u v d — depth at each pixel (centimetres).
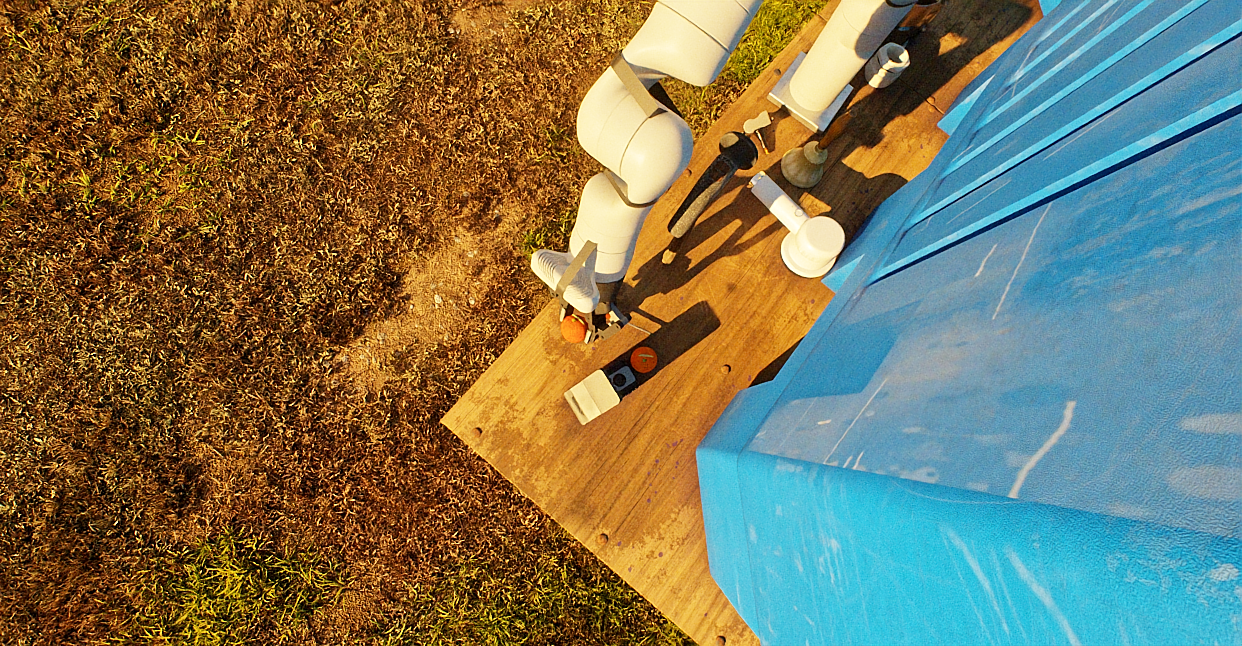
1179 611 12.5
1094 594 14.6
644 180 37.3
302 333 121.2
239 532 109.7
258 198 127.1
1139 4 42.6
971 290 31.9
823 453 33.3
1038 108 46.0
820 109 84.7
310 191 129.1
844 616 29.4
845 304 53.8
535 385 69.9
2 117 122.7
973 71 94.0
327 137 133.3
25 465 107.9
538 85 145.4
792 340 76.7
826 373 43.6
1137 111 30.1
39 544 104.9
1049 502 16.8
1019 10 99.2
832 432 34.4
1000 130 50.5
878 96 89.5
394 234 129.5
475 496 118.2
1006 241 32.6
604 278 50.7
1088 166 30.5
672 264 76.8
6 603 101.4
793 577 36.4
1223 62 26.1
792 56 88.9
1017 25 98.2
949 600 20.6
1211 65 26.9
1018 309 26.1
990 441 21.1
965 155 54.9
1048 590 16.0
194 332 117.7
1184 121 25.7
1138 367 17.5
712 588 67.2
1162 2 38.5
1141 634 13.4
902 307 39.6
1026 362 22.7
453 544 115.8
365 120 135.8
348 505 113.7
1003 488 18.8
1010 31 97.6
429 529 115.6
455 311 127.3
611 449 69.4
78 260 117.8
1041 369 21.5
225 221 124.8
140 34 132.4
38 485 107.3
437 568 114.1
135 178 123.9
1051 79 48.2
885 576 24.9
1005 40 96.9
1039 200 33.9
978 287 31.4
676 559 67.3
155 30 133.1
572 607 115.9
